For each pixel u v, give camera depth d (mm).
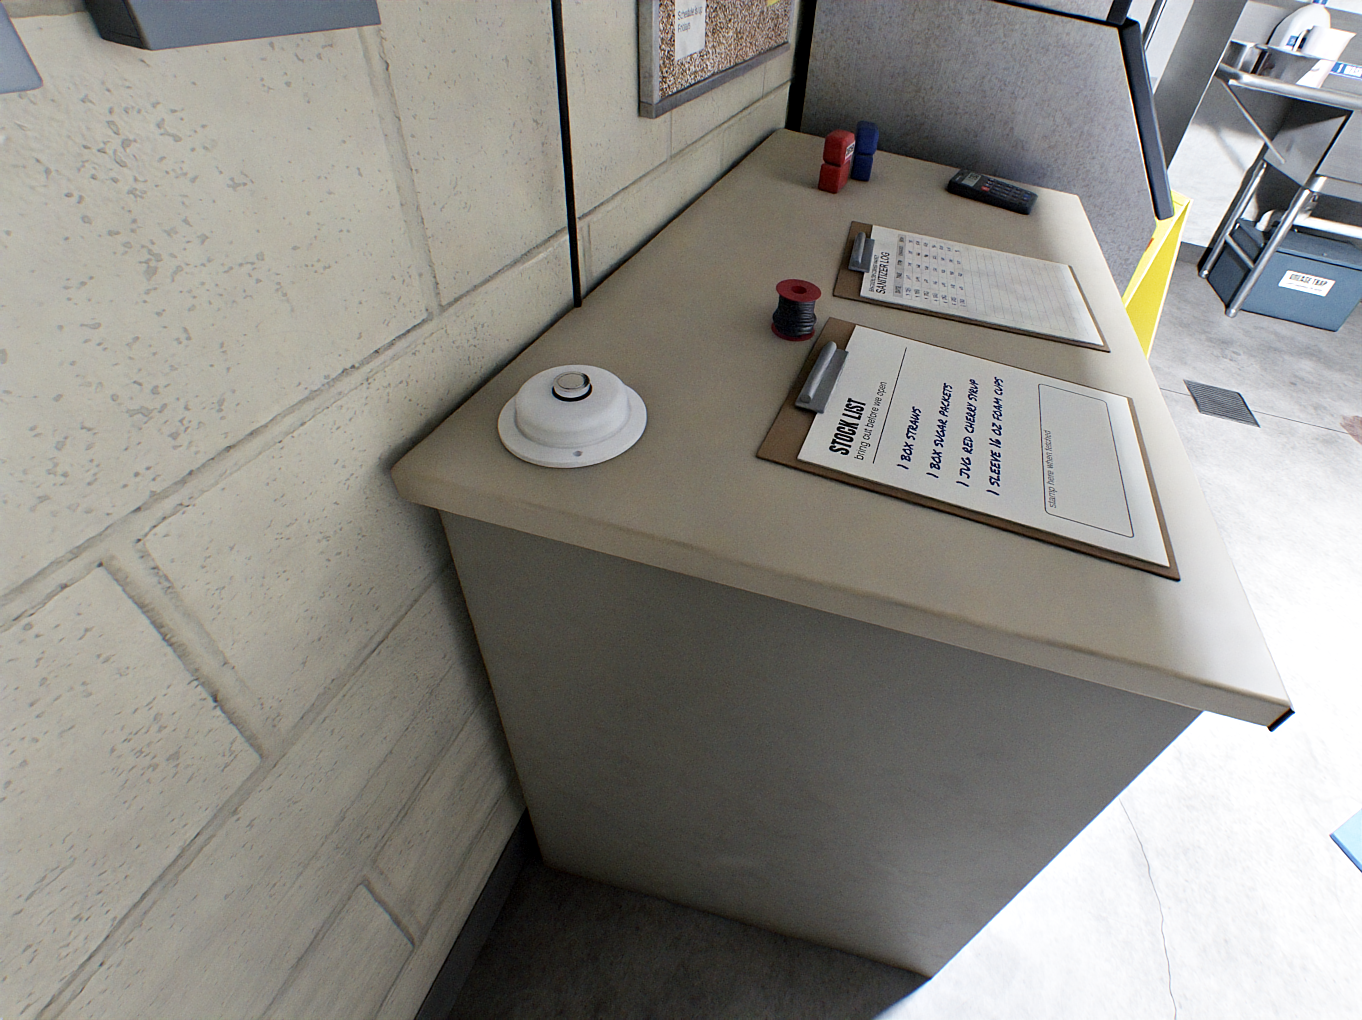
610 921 817
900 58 1196
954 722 474
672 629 471
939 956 772
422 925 624
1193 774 1103
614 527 402
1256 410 2157
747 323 624
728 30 818
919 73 1205
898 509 455
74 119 228
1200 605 431
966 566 423
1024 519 461
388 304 392
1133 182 1246
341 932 499
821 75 1237
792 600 409
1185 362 2353
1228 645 408
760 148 1090
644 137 685
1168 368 2292
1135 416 602
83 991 309
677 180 808
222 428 309
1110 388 642
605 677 530
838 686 475
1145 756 455
